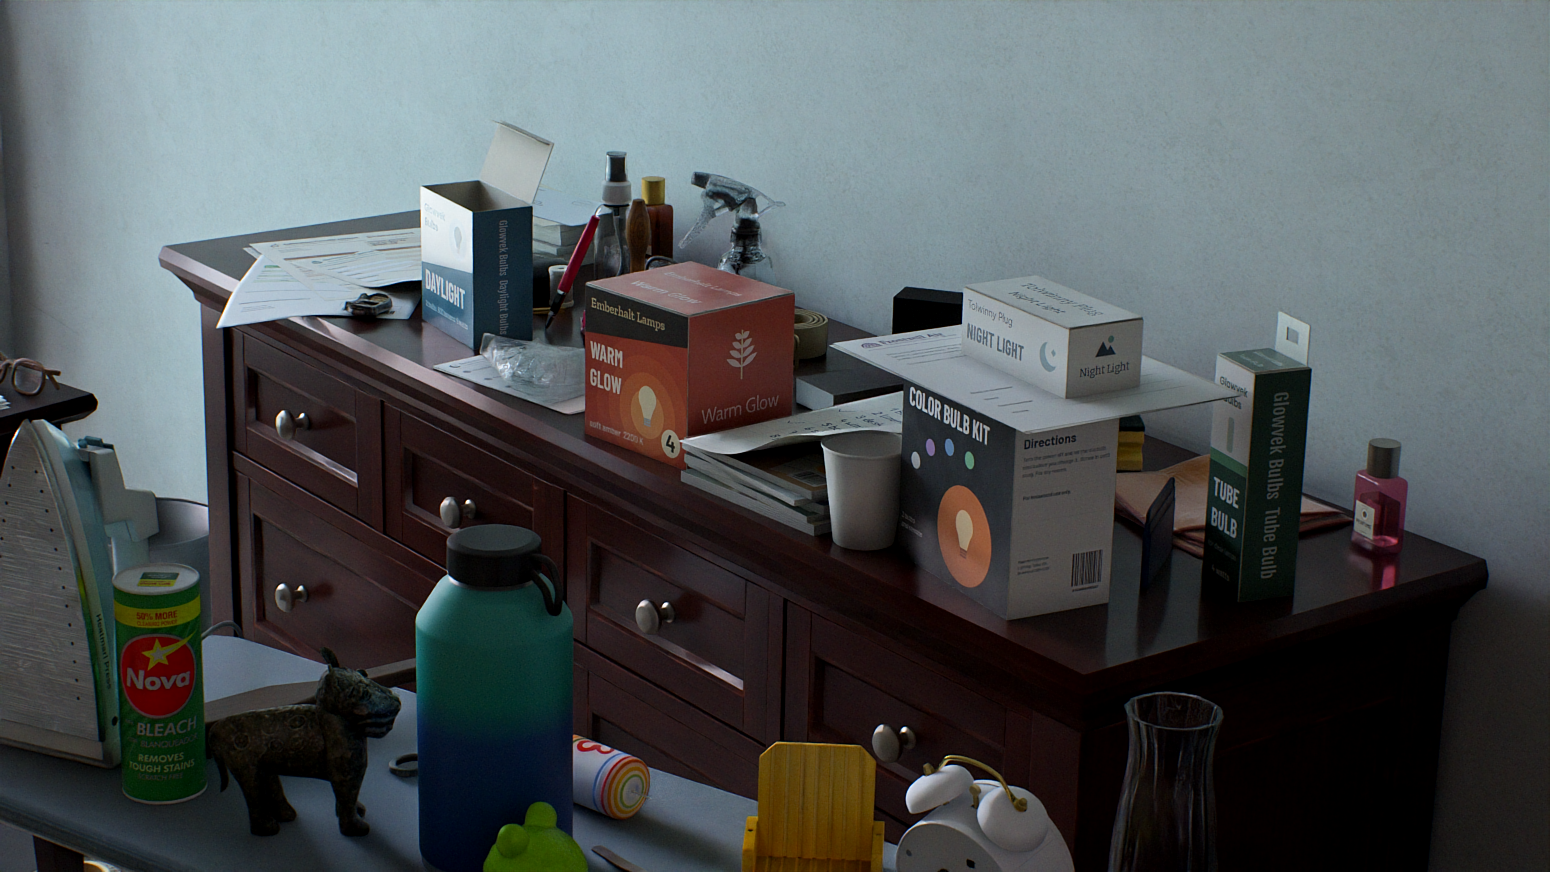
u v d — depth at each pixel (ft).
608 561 9.820
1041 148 10.030
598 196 12.247
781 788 7.485
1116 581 8.437
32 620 7.861
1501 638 8.776
